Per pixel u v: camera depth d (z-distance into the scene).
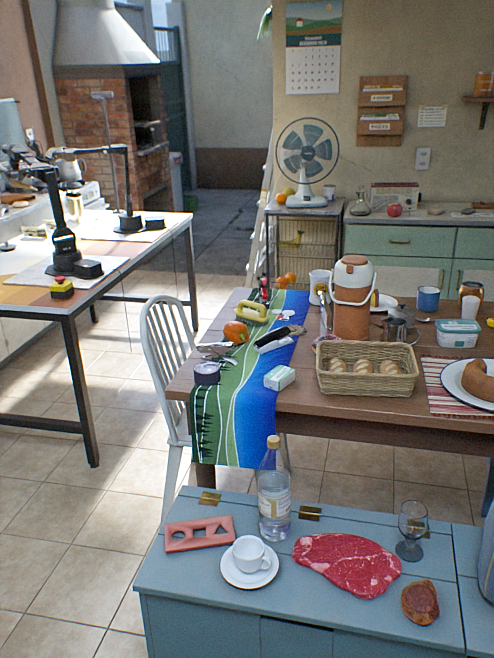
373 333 1.983
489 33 2.912
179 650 1.536
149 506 2.338
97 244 2.979
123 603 1.929
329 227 3.519
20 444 2.747
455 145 3.164
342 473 2.486
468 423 1.502
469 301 1.946
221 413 1.652
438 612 1.317
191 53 7.326
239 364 1.806
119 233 3.119
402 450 2.617
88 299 2.377
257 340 1.852
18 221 3.363
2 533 2.238
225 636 1.468
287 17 3.078
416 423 1.537
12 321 3.373
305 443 2.683
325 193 3.305
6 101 4.036
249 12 6.978
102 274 2.511
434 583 1.418
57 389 3.198
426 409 1.552
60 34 4.543
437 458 2.560
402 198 3.090
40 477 2.524
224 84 7.395
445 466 2.510
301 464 2.546
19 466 2.598
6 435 2.818
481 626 1.313
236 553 1.469
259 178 7.802
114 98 4.535
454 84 3.040
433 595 1.331
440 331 1.852
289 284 3.516
